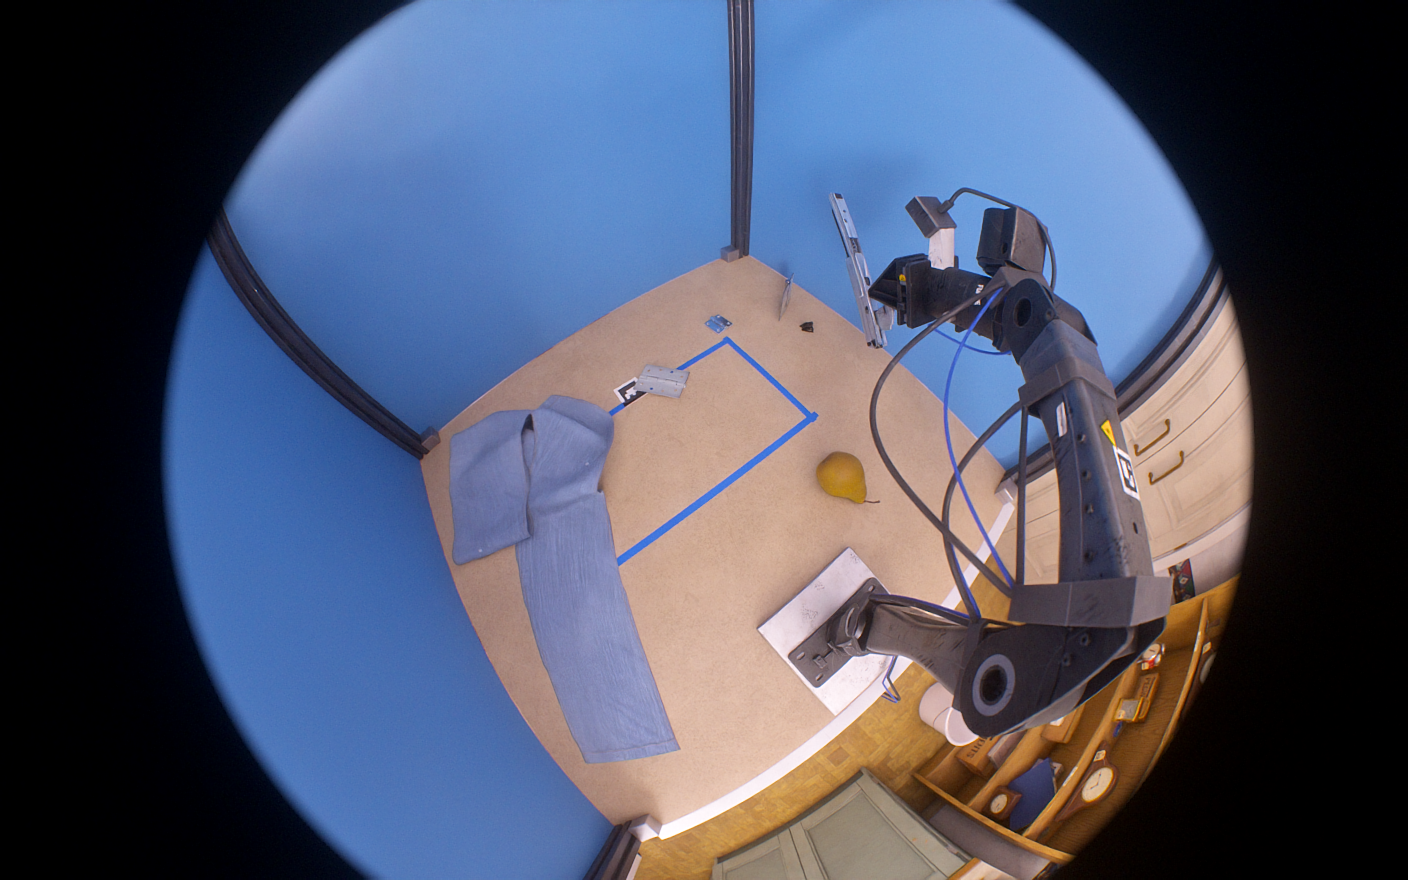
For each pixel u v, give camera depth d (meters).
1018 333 0.168
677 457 0.613
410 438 0.577
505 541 0.528
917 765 0.847
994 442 0.561
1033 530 0.959
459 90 0.188
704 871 0.661
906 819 0.450
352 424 0.410
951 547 0.180
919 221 0.240
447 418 0.666
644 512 0.571
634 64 0.311
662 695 0.438
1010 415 0.162
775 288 0.810
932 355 0.599
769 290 0.806
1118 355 0.222
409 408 0.565
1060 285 0.271
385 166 0.206
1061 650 0.074
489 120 0.272
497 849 0.129
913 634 0.234
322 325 0.290
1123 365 0.219
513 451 0.594
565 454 0.609
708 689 0.441
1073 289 0.253
